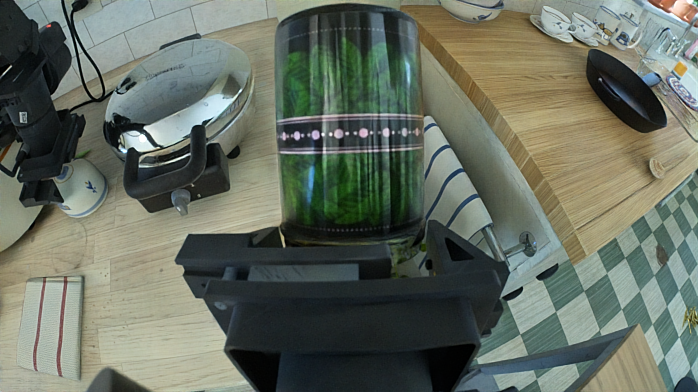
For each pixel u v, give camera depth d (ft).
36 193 0.761
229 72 1.021
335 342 0.292
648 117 1.634
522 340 3.572
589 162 1.329
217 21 1.726
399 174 0.467
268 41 1.690
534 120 1.450
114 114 0.908
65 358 0.709
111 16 1.318
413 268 3.432
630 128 1.542
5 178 0.743
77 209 1.000
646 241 4.343
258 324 0.311
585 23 2.141
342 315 0.319
